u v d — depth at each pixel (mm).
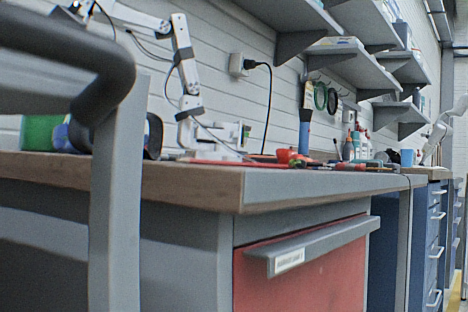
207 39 1081
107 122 258
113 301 243
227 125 663
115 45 192
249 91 1312
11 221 439
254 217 415
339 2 1730
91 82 213
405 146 3926
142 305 368
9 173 421
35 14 146
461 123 6809
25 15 141
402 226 1314
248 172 334
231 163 468
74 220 406
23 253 426
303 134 1178
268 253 394
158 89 902
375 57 2828
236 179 332
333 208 644
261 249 410
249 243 417
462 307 2465
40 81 194
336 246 564
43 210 423
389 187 841
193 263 356
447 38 6285
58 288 403
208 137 641
